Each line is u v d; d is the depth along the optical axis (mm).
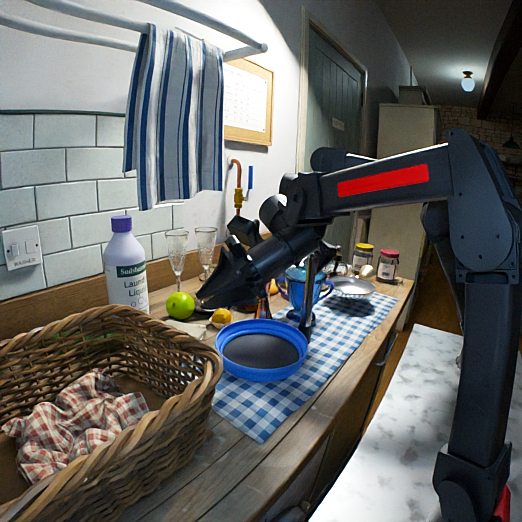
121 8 568
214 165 659
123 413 342
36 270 575
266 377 489
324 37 1381
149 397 433
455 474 213
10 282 526
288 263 447
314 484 649
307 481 557
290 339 614
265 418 412
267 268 438
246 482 305
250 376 491
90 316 428
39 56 465
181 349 395
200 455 342
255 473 319
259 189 1197
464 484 201
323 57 1416
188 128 568
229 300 466
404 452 367
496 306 196
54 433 288
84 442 282
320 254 599
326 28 1345
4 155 466
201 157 631
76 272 659
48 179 560
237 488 295
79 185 623
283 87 1183
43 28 379
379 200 300
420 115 1919
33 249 550
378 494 301
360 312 763
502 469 207
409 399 486
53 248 601
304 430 392
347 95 1749
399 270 2282
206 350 366
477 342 212
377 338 641
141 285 632
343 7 1513
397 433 409
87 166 628
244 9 894
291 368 495
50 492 151
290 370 497
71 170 599
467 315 222
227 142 996
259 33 988
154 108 499
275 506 419
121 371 469
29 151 509
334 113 1634
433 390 502
